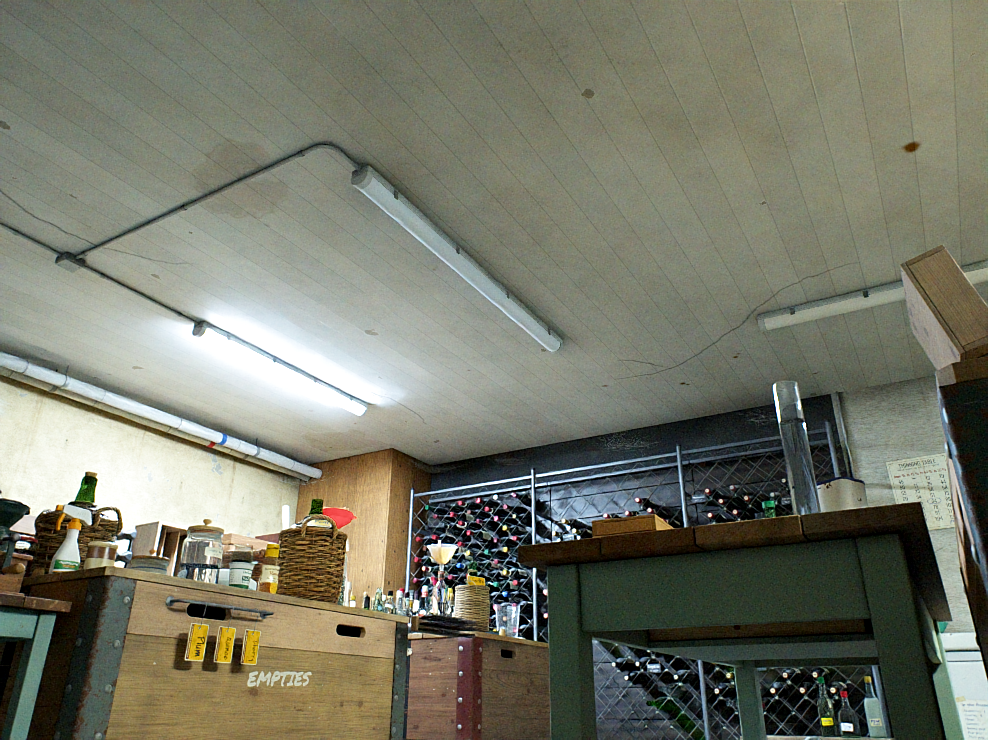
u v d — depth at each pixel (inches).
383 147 100.34
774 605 41.46
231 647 78.36
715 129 96.86
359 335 150.66
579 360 160.74
